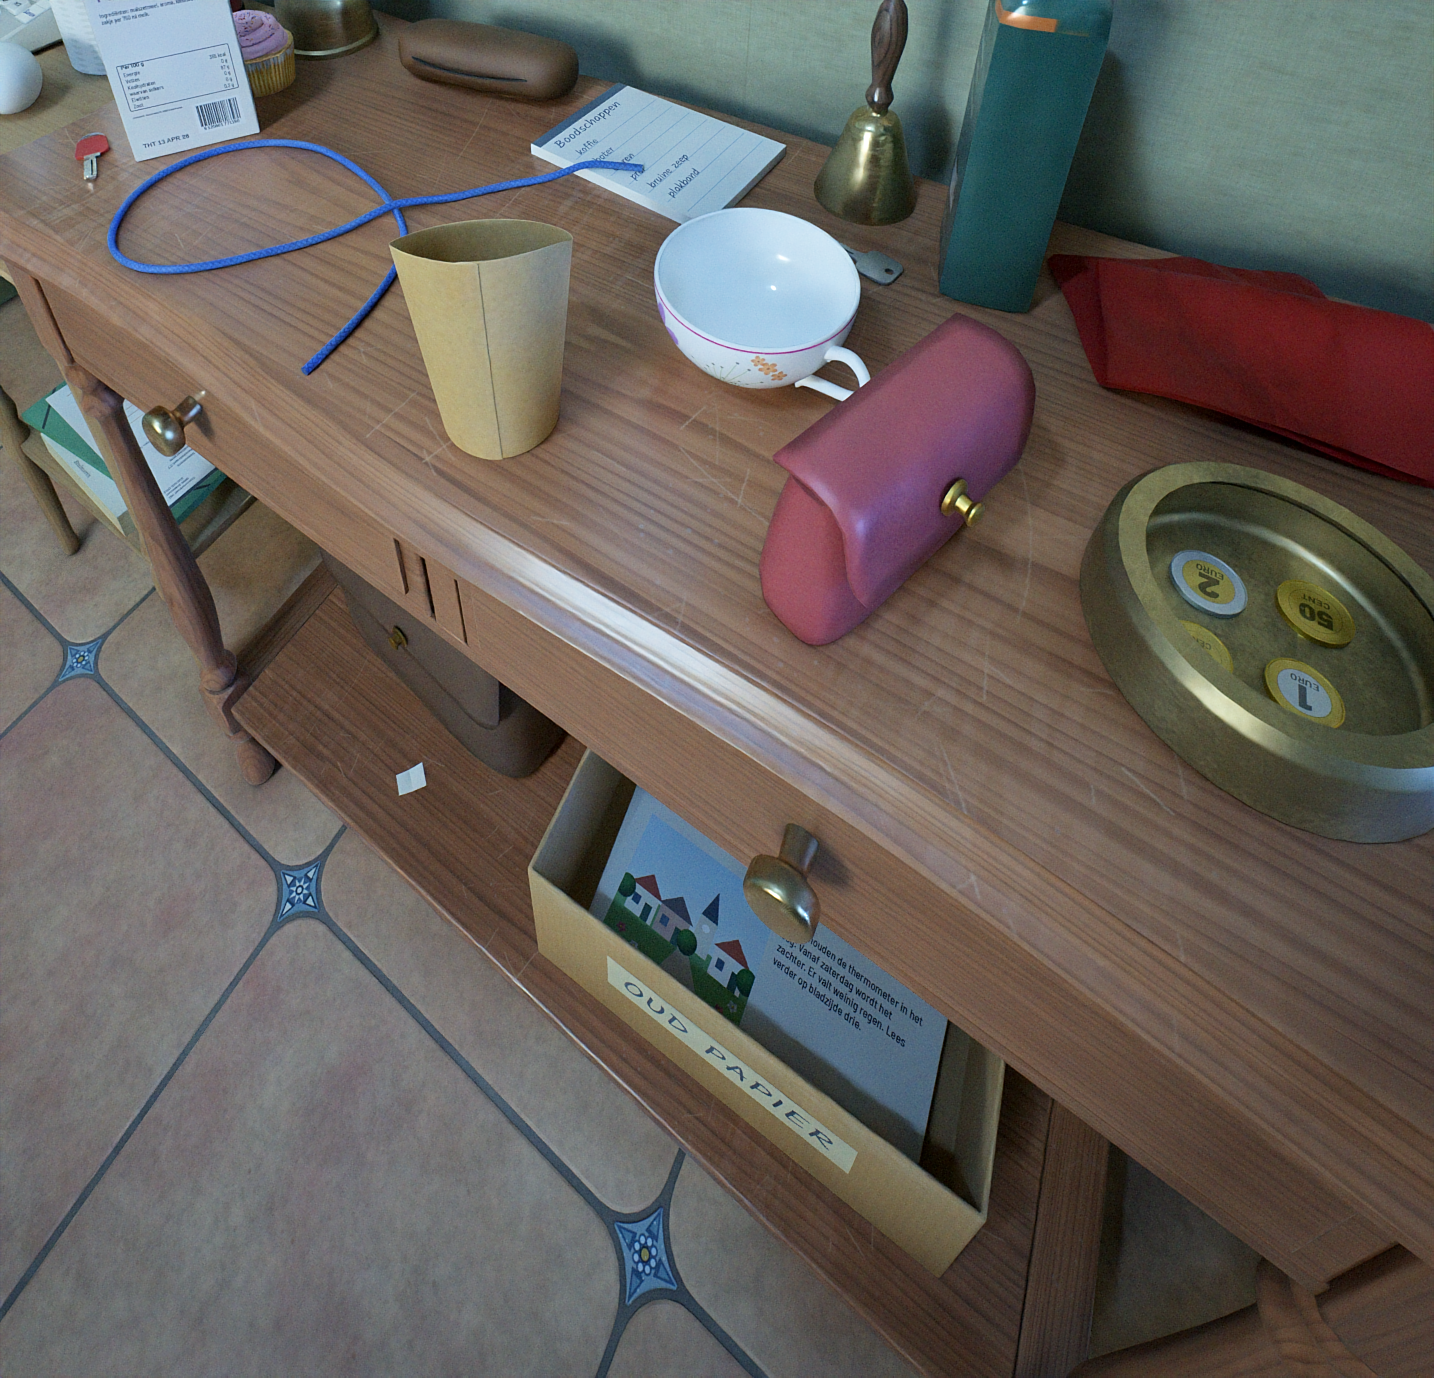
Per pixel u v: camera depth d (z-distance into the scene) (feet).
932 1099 2.301
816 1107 1.999
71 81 2.770
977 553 1.216
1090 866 0.928
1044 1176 2.196
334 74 2.432
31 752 3.642
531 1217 2.565
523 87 2.189
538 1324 2.410
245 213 1.931
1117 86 1.754
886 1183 1.981
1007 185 1.464
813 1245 2.123
